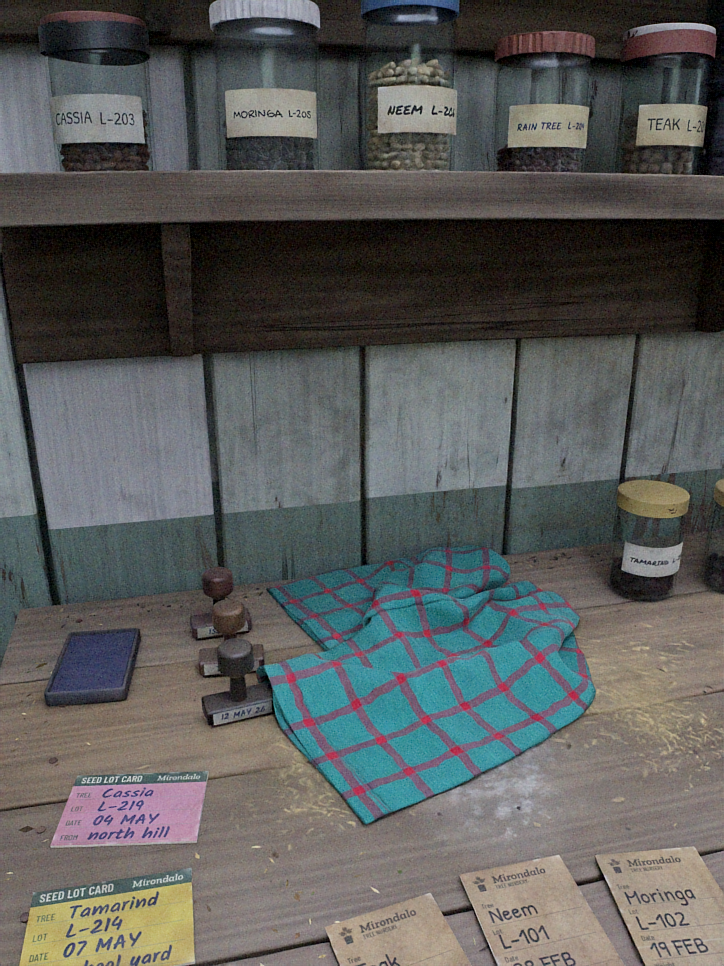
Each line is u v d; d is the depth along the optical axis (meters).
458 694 0.657
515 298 0.844
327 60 0.750
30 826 0.533
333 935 0.447
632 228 0.848
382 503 0.928
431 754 0.595
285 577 0.930
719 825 0.530
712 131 0.697
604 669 0.714
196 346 0.780
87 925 0.455
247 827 0.534
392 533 0.945
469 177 0.588
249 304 0.779
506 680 0.670
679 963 0.425
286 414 0.863
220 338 0.783
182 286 0.637
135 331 0.761
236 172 0.548
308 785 0.572
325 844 0.520
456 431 0.919
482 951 0.442
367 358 0.865
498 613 0.770
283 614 0.815
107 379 0.804
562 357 0.919
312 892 0.482
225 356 0.825
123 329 0.758
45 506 0.835
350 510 0.921
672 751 0.605
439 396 0.899
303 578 0.893
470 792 0.566
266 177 0.553
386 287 0.806
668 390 0.970
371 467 0.909
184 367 0.819
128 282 0.744
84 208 0.532
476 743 0.606
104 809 0.546
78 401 0.804
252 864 0.504
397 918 0.458
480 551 0.877
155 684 0.696
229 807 0.552
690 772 0.582
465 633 0.761
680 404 0.981
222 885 0.487
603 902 0.472
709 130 0.699
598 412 0.956
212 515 0.883
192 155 0.804
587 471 0.981
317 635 0.763
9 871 0.496
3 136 0.706
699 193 0.636
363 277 0.797
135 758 0.602
